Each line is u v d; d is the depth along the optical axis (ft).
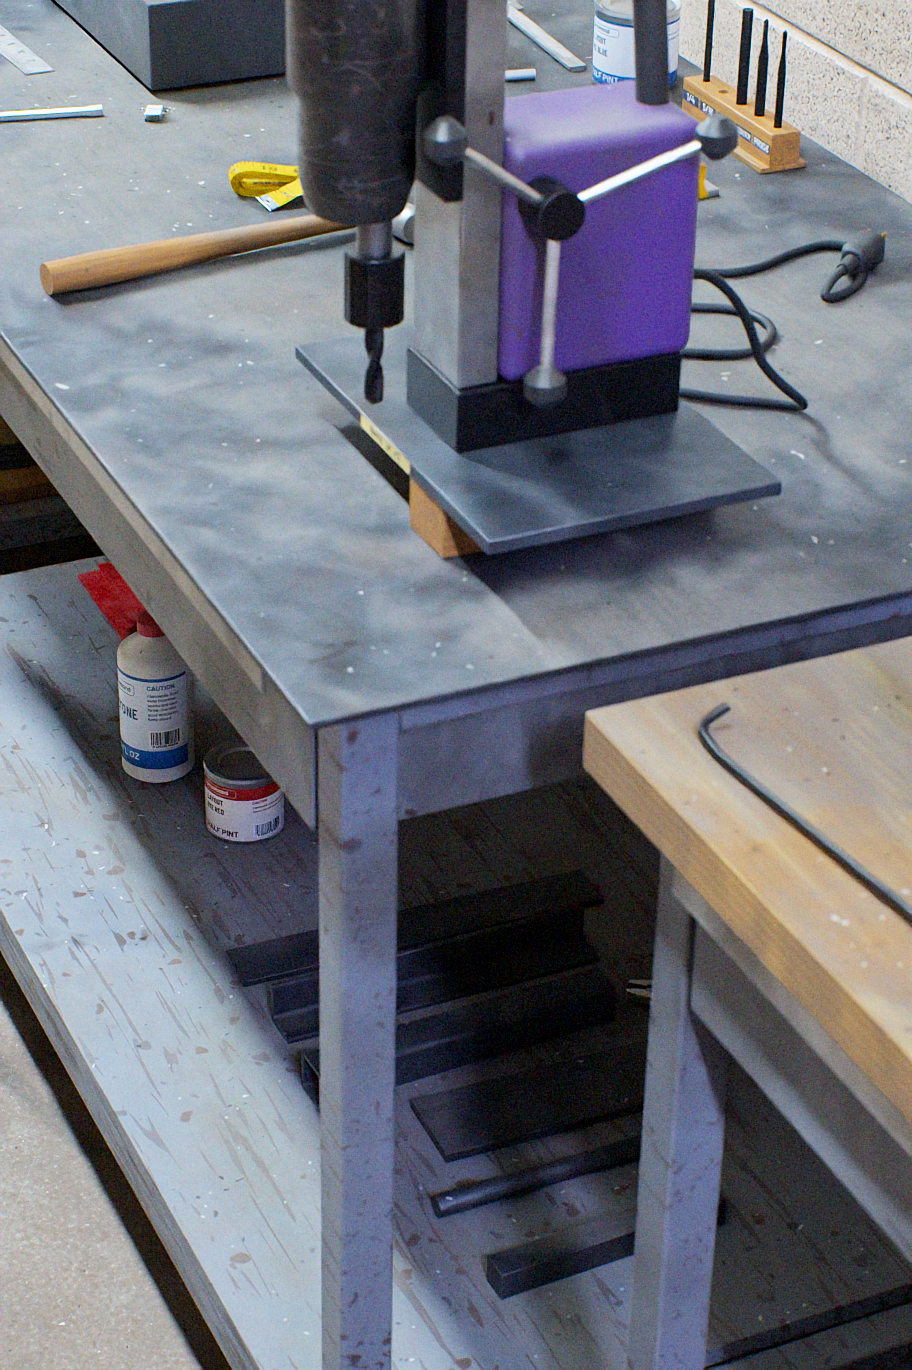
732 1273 7.445
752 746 5.407
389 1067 6.116
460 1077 8.101
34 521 11.036
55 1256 8.503
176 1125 7.900
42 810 9.199
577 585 5.918
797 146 7.901
